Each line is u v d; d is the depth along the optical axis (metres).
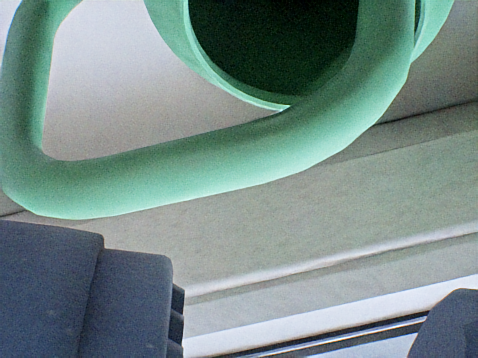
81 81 0.604
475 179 0.539
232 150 0.364
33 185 0.391
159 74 0.601
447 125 0.608
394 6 0.389
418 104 0.613
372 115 0.367
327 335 0.539
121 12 0.579
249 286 0.537
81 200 0.381
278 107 0.447
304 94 0.481
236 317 0.539
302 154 0.361
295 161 0.362
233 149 0.364
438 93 0.609
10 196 0.403
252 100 0.445
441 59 0.596
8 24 0.582
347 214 0.547
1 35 0.586
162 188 0.373
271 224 0.557
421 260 0.522
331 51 0.502
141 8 0.577
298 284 0.532
